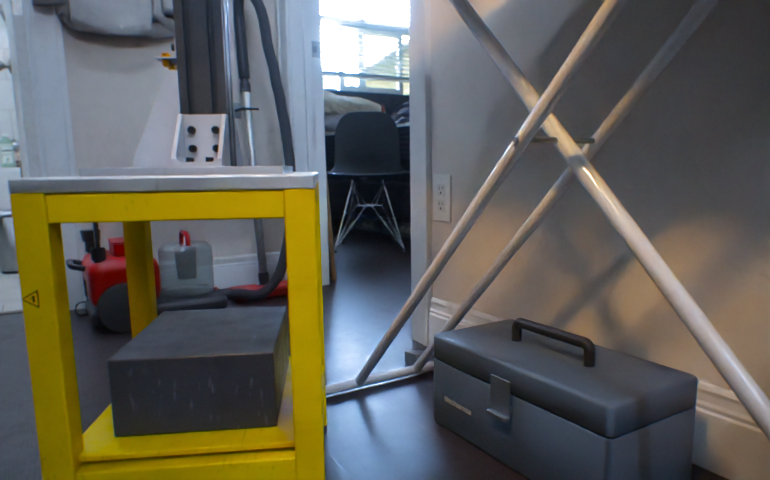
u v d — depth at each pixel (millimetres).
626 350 1038
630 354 1032
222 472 686
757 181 824
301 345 673
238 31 2160
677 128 918
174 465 680
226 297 1899
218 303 1876
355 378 1260
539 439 859
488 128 1293
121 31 1941
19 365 1444
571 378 842
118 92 2018
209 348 747
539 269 1201
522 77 866
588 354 884
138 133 2067
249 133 2180
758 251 832
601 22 647
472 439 999
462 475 907
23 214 613
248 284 2337
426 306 1538
